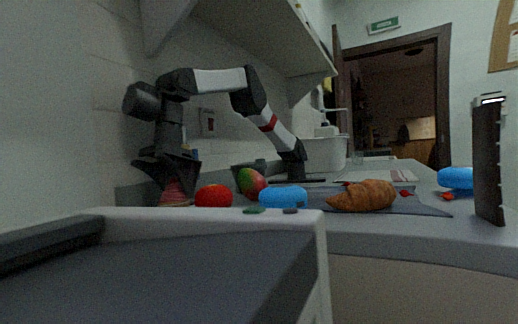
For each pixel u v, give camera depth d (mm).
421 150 8399
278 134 914
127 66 637
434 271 365
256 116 853
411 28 3329
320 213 290
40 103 478
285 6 862
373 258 392
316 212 288
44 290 224
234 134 1074
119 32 624
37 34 488
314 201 628
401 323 384
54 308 184
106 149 577
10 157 442
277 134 911
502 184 3119
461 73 3180
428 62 8033
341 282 411
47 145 482
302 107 2035
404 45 3390
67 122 512
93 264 267
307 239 237
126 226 355
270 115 883
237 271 183
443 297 364
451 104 3222
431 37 3260
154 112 587
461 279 356
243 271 183
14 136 448
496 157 393
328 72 1627
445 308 365
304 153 988
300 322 200
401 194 606
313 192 738
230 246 240
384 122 8734
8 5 468
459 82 3189
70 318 163
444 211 469
